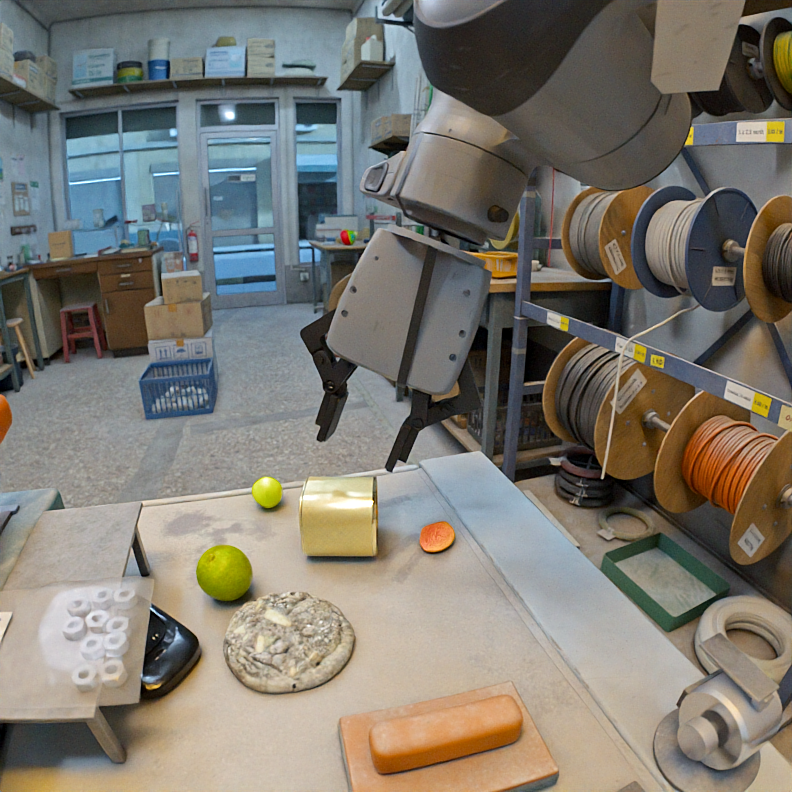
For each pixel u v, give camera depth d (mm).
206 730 245
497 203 307
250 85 4930
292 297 5915
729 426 1047
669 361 1004
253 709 263
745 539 931
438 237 313
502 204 310
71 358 3830
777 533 987
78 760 209
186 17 4427
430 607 352
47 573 277
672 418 1390
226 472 2111
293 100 5223
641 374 1287
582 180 280
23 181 3861
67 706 188
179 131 4871
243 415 2711
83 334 3711
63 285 3916
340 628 320
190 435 2456
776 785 182
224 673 287
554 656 302
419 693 280
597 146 233
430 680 289
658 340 1596
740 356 1277
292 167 5399
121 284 3572
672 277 1106
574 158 248
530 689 279
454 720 220
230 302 5715
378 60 3806
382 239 334
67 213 4836
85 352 4001
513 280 1670
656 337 1604
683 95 232
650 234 1127
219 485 2007
